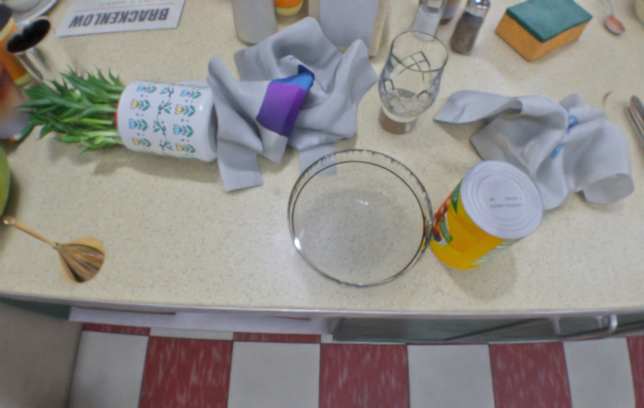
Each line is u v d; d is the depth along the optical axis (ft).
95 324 3.914
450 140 1.450
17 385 2.803
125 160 1.361
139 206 1.282
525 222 0.943
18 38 1.307
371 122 1.474
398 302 1.171
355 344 3.953
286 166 1.372
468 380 3.814
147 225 1.253
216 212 1.283
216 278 1.184
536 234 1.289
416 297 1.180
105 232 1.236
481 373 3.847
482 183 0.988
